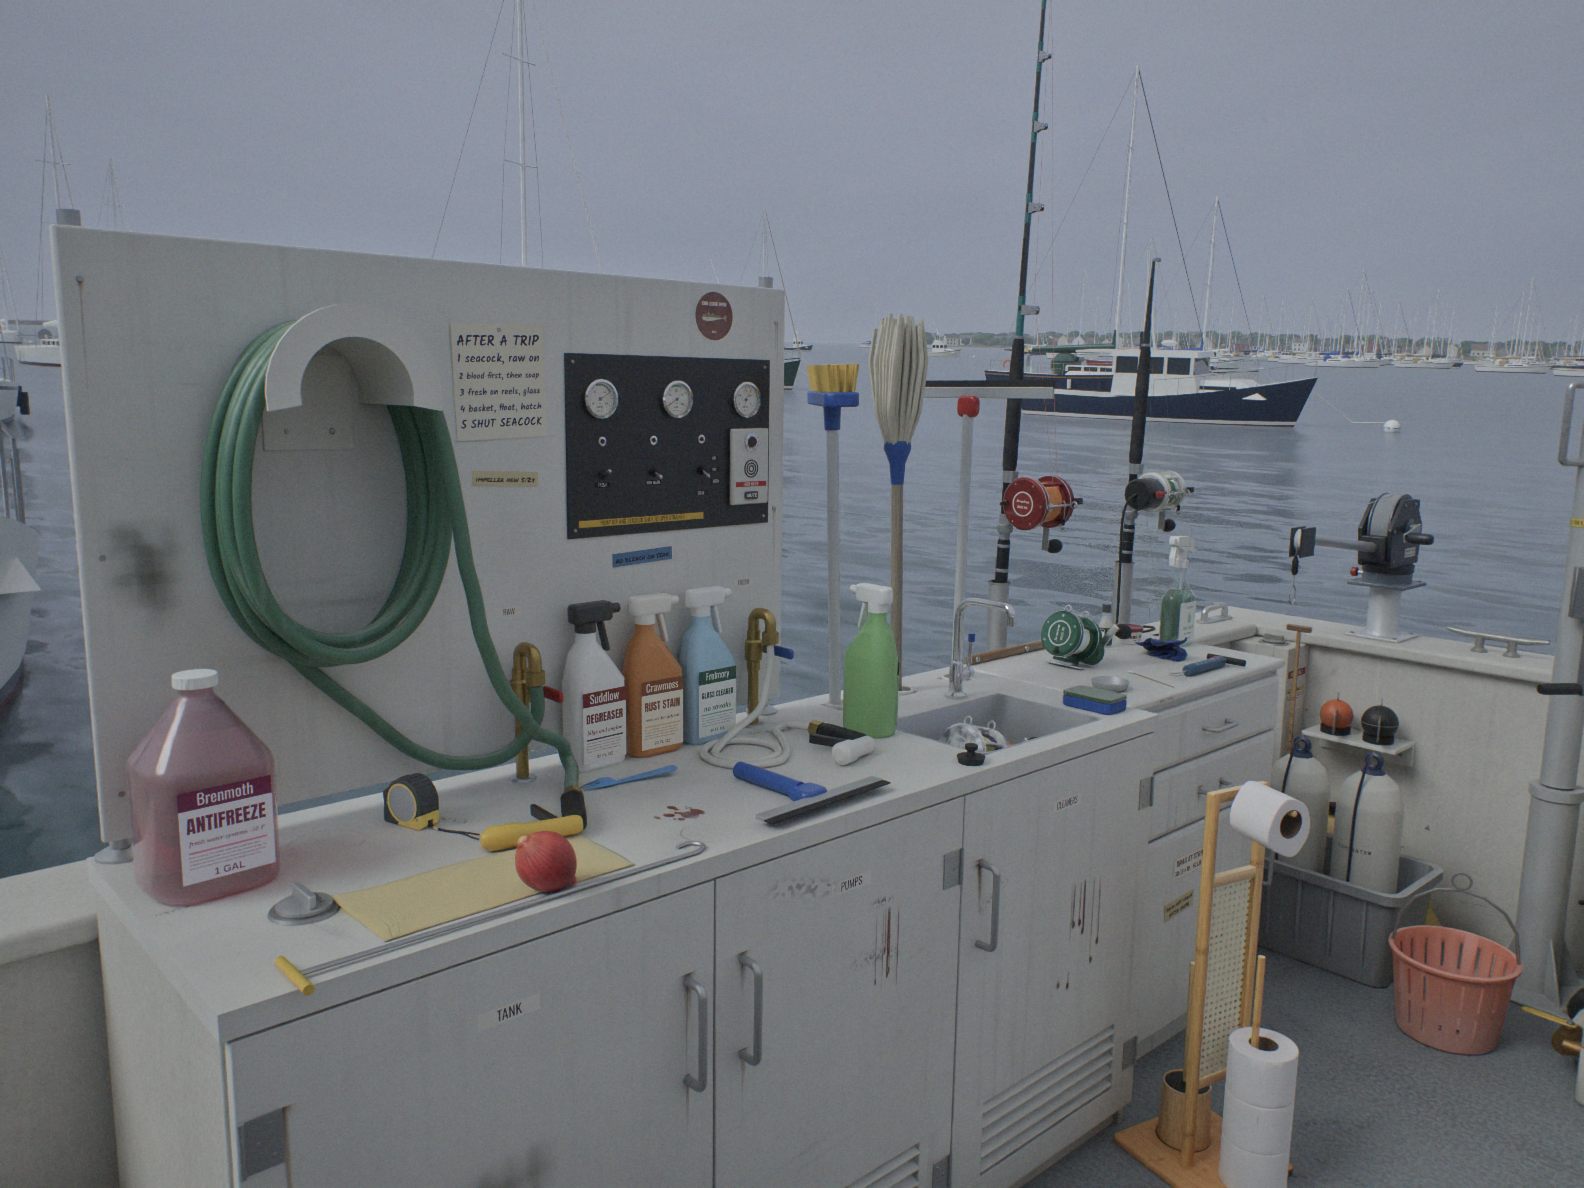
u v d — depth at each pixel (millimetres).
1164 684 2576
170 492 1503
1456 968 2895
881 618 2095
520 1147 1426
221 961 1270
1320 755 3574
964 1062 2016
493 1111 1393
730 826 1680
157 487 1493
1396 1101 2537
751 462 2116
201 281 1496
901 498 2388
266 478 1579
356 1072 1270
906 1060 1908
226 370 1529
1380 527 3370
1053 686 2544
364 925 1357
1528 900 2978
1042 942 2129
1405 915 3019
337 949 1301
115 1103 1580
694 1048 1595
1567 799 2895
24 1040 1549
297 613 1630
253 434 1418
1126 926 2321
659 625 1998
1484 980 2652
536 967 1407
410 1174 1330
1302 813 2106
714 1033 1621
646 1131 1557
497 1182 1410
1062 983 2192
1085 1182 2260
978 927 1993
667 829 1665
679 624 2076
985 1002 2035
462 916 1382
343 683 1686
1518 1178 2295
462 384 1746
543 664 1902
